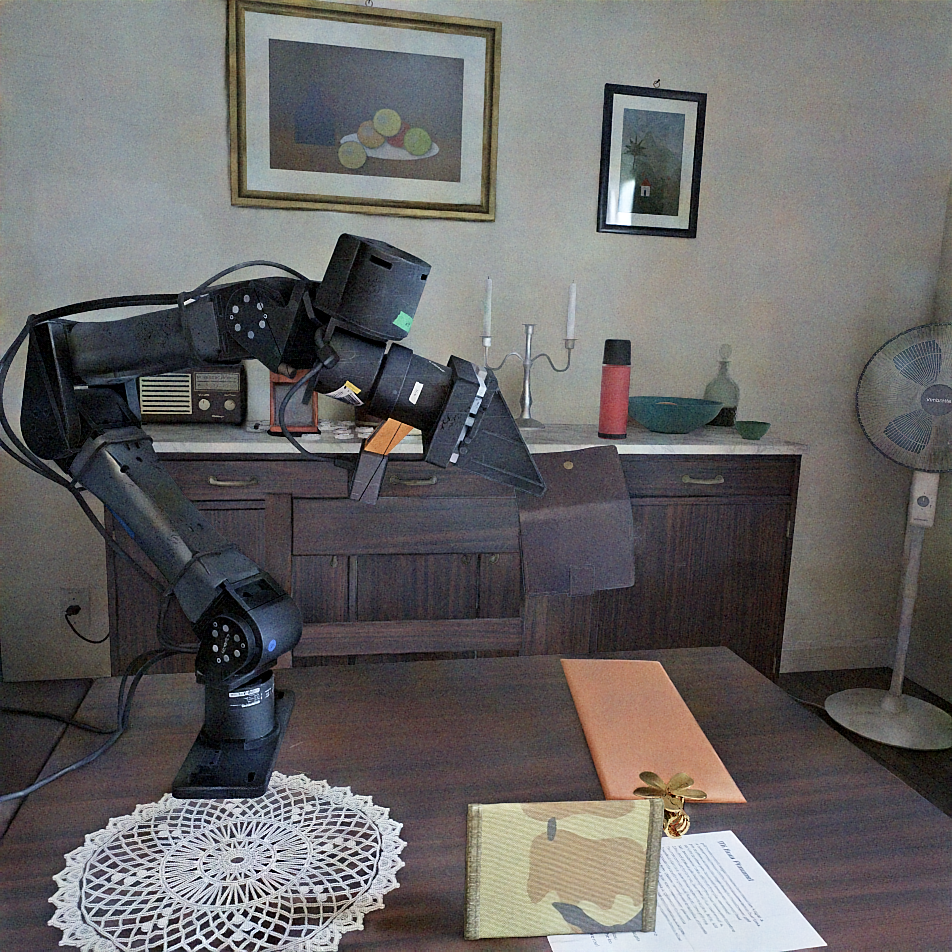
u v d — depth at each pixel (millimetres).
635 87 2431
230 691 725
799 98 2561
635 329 2582
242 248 2304
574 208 2476
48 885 567
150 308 2282
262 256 2319
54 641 2384
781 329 2684
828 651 2922
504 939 532
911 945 539
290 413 2136
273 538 1100
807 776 744
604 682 924
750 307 2649
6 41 2103
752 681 947
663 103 2467
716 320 2632
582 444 2096
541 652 1174
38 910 543
